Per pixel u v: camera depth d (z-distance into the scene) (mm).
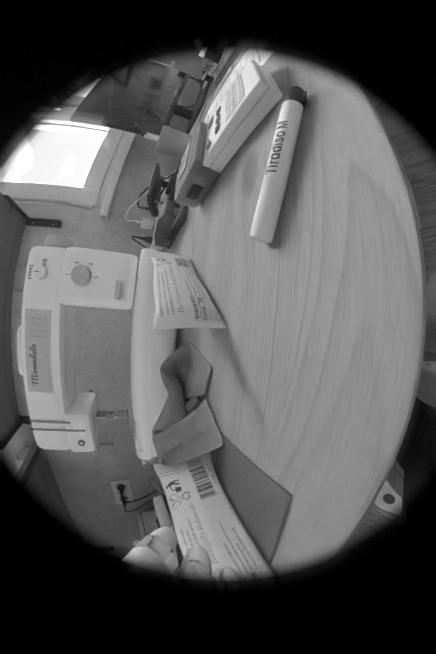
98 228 509
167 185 453
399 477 142
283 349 101
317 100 71
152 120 398
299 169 93
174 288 169
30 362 191
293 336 96
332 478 60
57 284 216
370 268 61
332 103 63
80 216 472
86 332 506
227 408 149
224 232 179
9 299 355
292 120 81
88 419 237
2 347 322
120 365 563
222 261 178
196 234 261
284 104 79
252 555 73
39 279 199
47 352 207
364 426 56
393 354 51
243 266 144
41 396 198
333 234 76
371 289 61
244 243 145
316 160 81
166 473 136
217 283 184
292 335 97
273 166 93
